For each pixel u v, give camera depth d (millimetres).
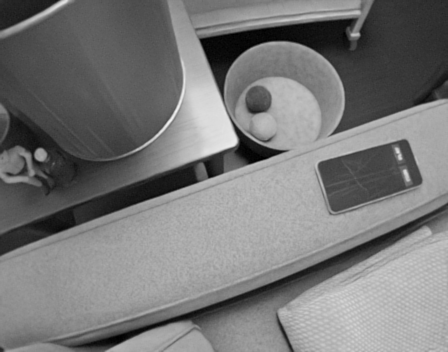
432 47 1227
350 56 1206
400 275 551
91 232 464
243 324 580
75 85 330
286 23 1019
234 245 449
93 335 445
